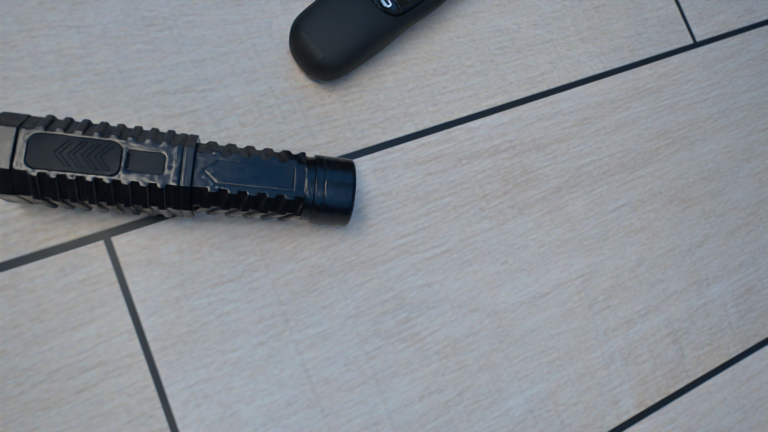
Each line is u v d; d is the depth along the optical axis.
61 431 0.202
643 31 0.318
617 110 0.302
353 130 0.256
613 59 0.308
